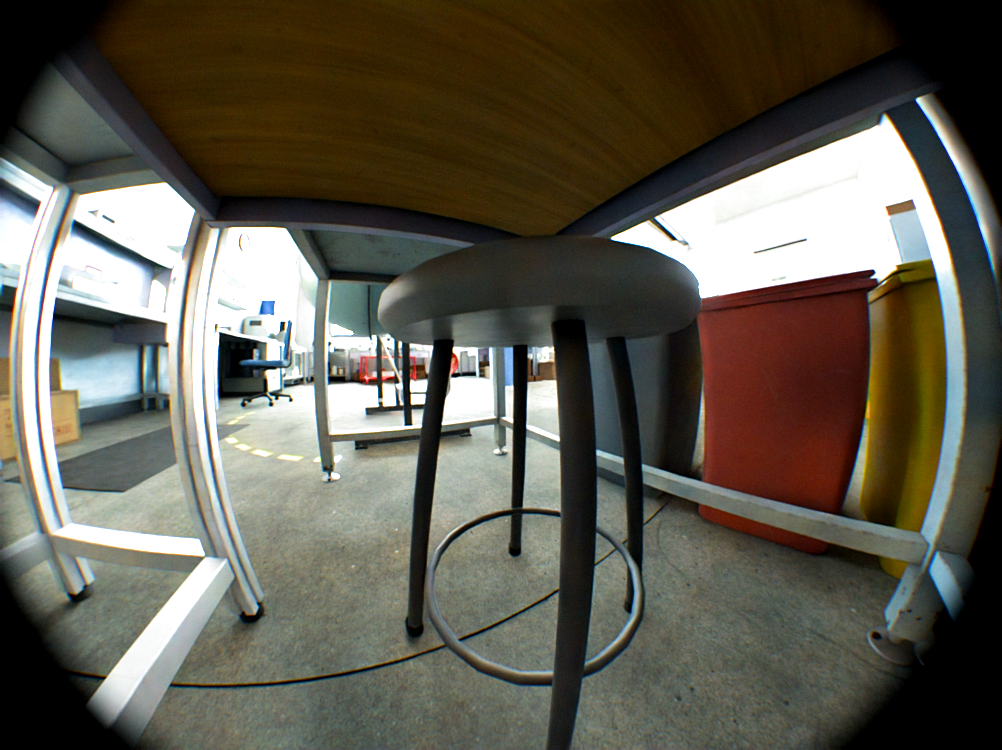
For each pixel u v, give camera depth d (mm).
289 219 191
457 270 96
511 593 282
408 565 338
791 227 2607
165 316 775
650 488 500
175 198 1003
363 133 129
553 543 399
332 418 1470
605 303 91
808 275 2994
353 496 560
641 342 535
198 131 72
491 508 546
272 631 147
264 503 434
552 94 107
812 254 2825
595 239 84
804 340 223
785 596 126
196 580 106
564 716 64
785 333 251
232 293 2237
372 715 88
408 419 1073
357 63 75
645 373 528
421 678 141
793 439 233
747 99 68
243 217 165
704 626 150
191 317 165
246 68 52
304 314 4906
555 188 211
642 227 3940
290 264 4177
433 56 80
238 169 120
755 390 302
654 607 207
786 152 140
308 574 268
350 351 4768
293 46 53
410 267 714
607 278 84
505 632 211
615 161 163
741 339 324
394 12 52
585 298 90
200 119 65
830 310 181
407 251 602
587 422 115
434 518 498
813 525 123
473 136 147
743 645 101
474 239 296
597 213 255
